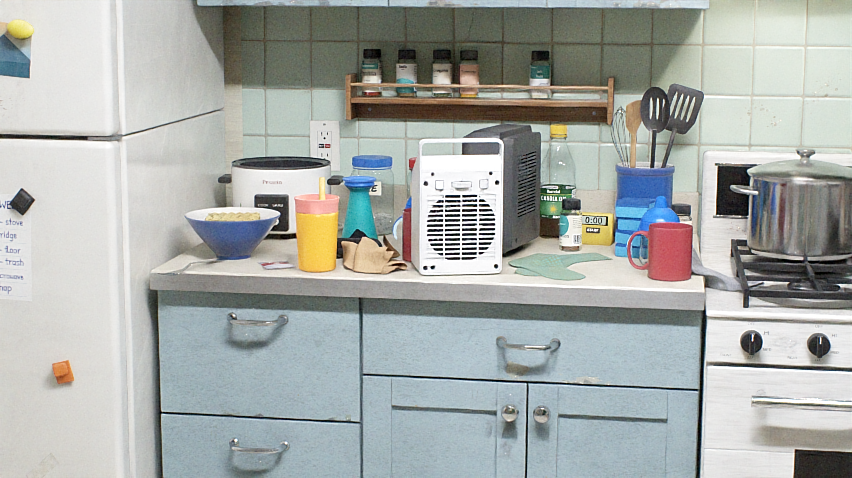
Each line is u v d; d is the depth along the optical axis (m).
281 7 3.311
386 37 3.284
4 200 2.679
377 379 2.784
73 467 2.744
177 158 2.991
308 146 3.353
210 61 3.189
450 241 2.736
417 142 3.311
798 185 2.849
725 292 2.746
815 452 2.594
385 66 3.295
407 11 3.267
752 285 2.768
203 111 3.151
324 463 2.829
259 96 3.353
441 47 3.268
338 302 2.772
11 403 2.743
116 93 2.645
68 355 2.709
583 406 2.728
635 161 3.070
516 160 2.893
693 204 3.216
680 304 2.639
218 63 3.247
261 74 3.344
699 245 3.250
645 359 2.695
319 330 2.787
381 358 2.776
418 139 3.310
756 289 2.597
